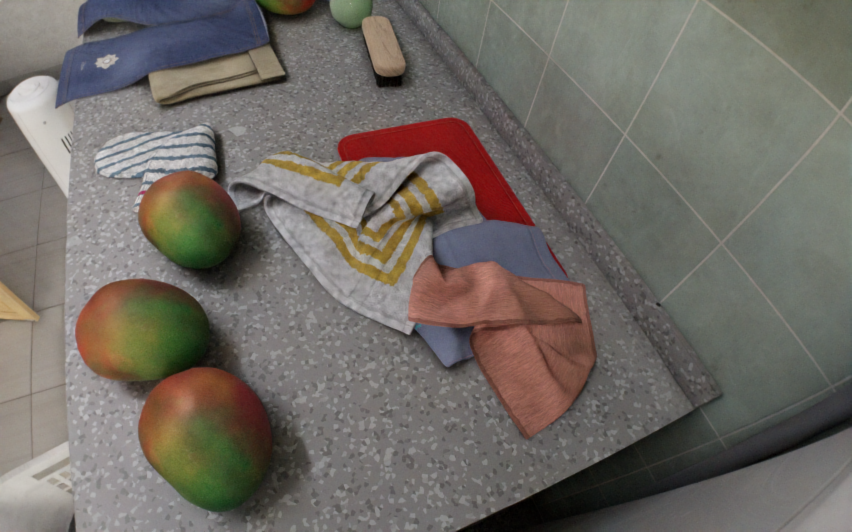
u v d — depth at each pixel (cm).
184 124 63.3
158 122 63.2
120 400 41.5
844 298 29.3
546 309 49.8
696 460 47.9
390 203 52.8
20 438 117.9
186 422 32.9
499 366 46.6
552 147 57.7
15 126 188.4
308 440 41.2
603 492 68.0
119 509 36.3
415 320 46.4
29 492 95.0
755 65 31.0
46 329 137.2
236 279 49.9
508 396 44.9
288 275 50.8
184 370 40.4
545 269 53.5
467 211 55.1
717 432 44.2
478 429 43.0
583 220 54.9
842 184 27.5
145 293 38.9
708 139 37.0
